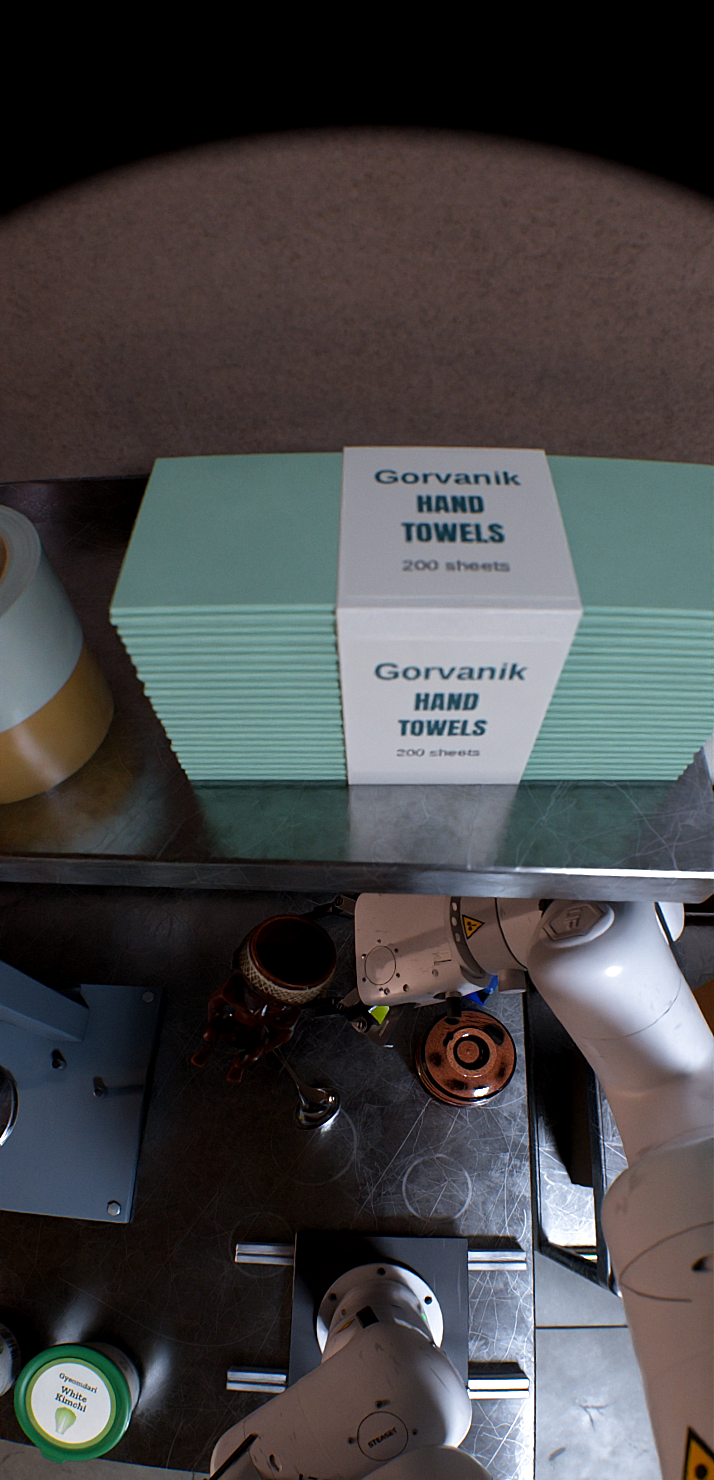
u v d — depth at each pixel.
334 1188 0.726
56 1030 0.718
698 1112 0.354
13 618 0.241
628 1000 0.343
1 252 0.255
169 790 0.313
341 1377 0.389
